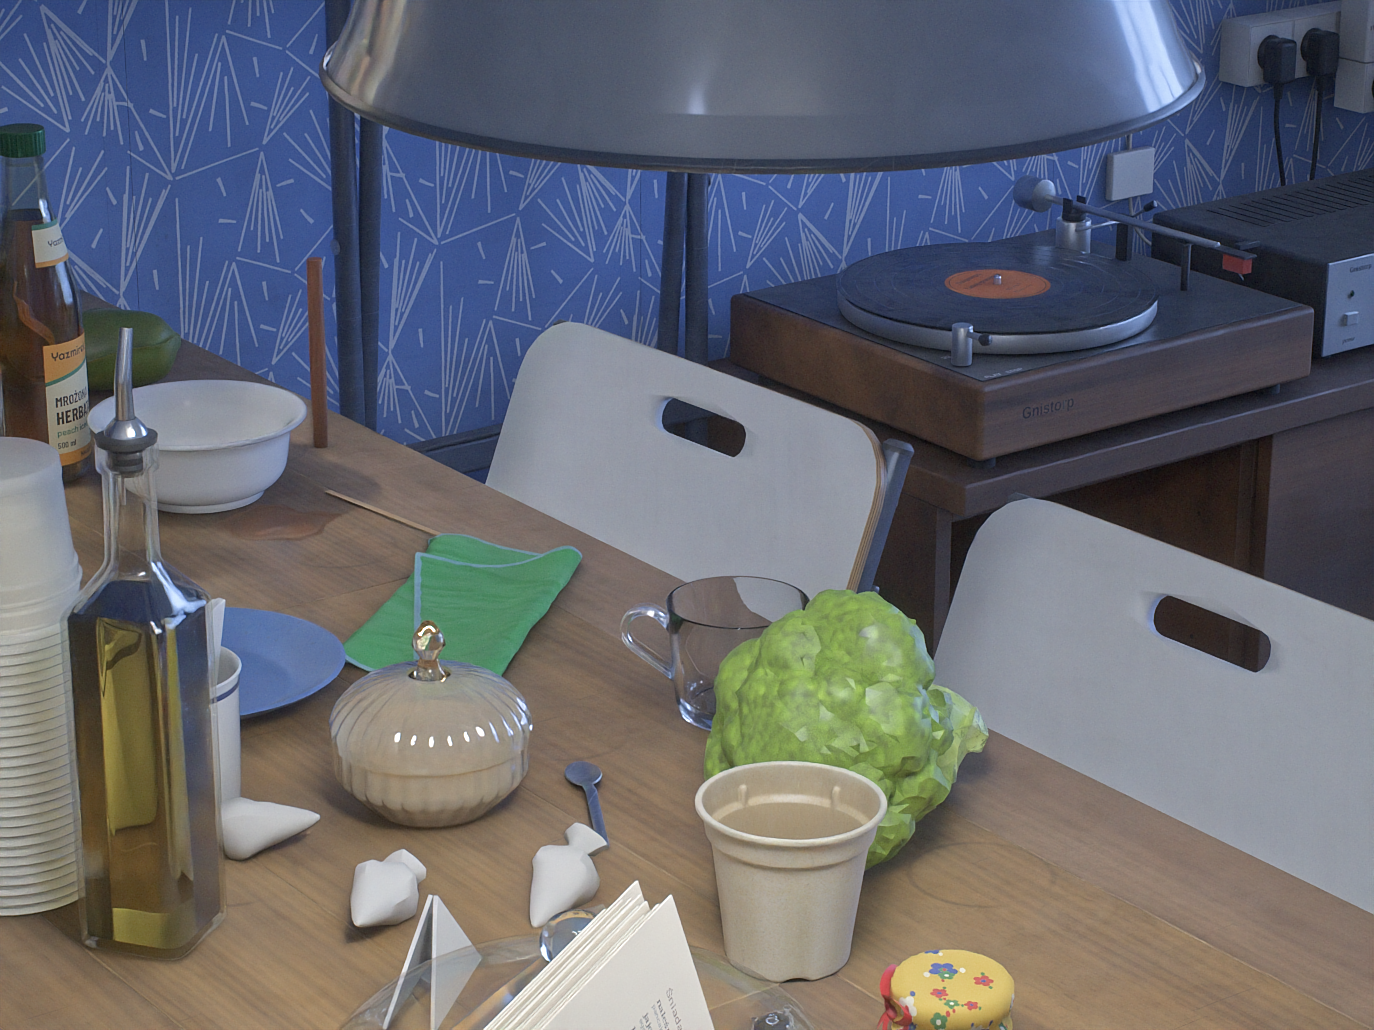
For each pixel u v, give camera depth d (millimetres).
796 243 3244
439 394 3034
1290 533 3176
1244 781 2025
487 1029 1168
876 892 1717
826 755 1683
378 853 1758
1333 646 1991
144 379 2498
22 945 1657
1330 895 1715
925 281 3071
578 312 3105
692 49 1036
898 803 1705
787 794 1665
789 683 1694
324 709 1940
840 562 2307
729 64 1034
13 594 1635
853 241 3288
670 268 3068
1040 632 2158
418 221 2967
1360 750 1961
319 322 2355
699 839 1776
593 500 2514
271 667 1983
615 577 2144
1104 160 3469
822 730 1683
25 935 1668
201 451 2210
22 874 1680
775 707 1693
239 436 2334
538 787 1838
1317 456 3169
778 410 2386
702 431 3132
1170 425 3029
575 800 1822
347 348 2865
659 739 1900
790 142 1032
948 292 3036
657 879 1730
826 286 3146
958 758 1805
